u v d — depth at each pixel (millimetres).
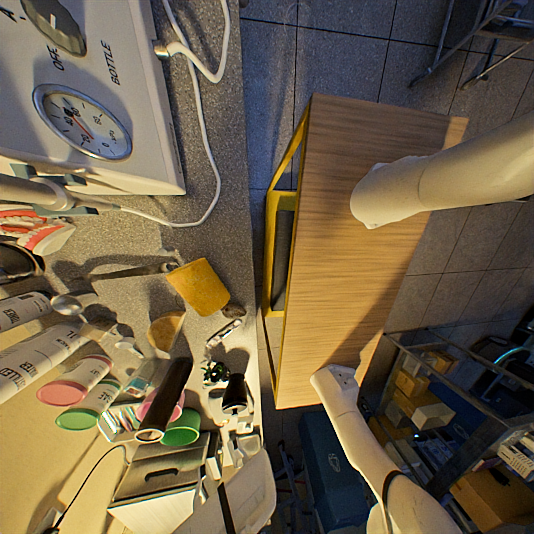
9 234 221
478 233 1437
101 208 178
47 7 111
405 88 958
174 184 215
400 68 919
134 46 159
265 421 2110
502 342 1962
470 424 1790
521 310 1970
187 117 231
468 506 1118
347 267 425
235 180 269
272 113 915
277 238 945
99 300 315
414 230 410
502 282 1729
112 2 143
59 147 134
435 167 206
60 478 365
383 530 287
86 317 324
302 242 380
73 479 390
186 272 236
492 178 162
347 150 320
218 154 253
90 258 284
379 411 1955
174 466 438
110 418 429
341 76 896
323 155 317
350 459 374
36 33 116
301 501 2009
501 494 1055
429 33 879
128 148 164
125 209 217
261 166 1006
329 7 790
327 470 1616
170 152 205
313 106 286
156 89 181
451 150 197
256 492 257
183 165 252
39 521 327
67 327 307
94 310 321
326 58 859
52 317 314
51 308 292
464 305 1785
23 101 117
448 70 954
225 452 602
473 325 1949
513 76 1012
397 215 296
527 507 1004
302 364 548
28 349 251
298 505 1838
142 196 260
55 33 117
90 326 301
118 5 146
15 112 115
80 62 134
